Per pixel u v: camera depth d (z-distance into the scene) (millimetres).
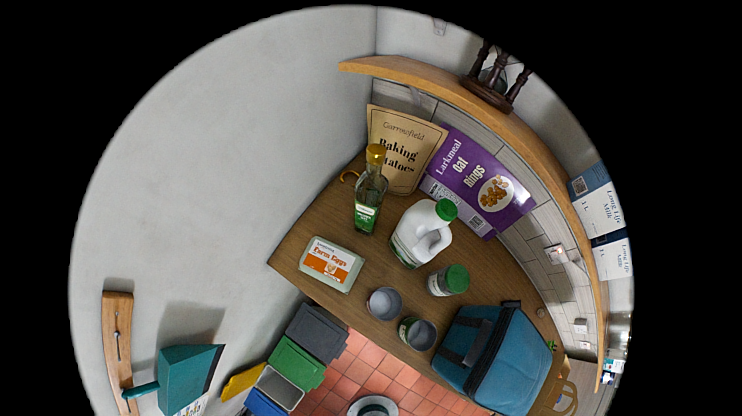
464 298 463
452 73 97
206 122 88
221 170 176
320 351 888
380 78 204
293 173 335
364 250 479
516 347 219
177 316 238
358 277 475
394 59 99
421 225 286
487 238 455
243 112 122
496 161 246
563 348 419
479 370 248
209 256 266
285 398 973
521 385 210
